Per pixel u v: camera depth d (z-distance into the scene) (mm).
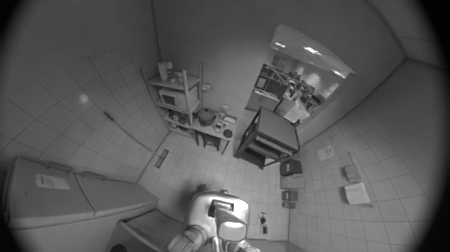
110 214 263
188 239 240
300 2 236
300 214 796
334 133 804
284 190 1308
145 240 279
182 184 1252
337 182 538
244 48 701
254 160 1538
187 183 1280
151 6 429
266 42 592
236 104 1280
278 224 880
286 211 1024
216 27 602
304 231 558
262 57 712
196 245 235
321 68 3221
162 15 528
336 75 2313
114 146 671
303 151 1373
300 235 563
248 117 2609
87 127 364
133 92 794
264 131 934
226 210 372
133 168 993
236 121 1430
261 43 614
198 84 1197
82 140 323
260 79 2330
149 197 858
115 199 396
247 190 1315
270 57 6868
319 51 1403
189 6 462
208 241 305
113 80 513
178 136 1859
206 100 1391
